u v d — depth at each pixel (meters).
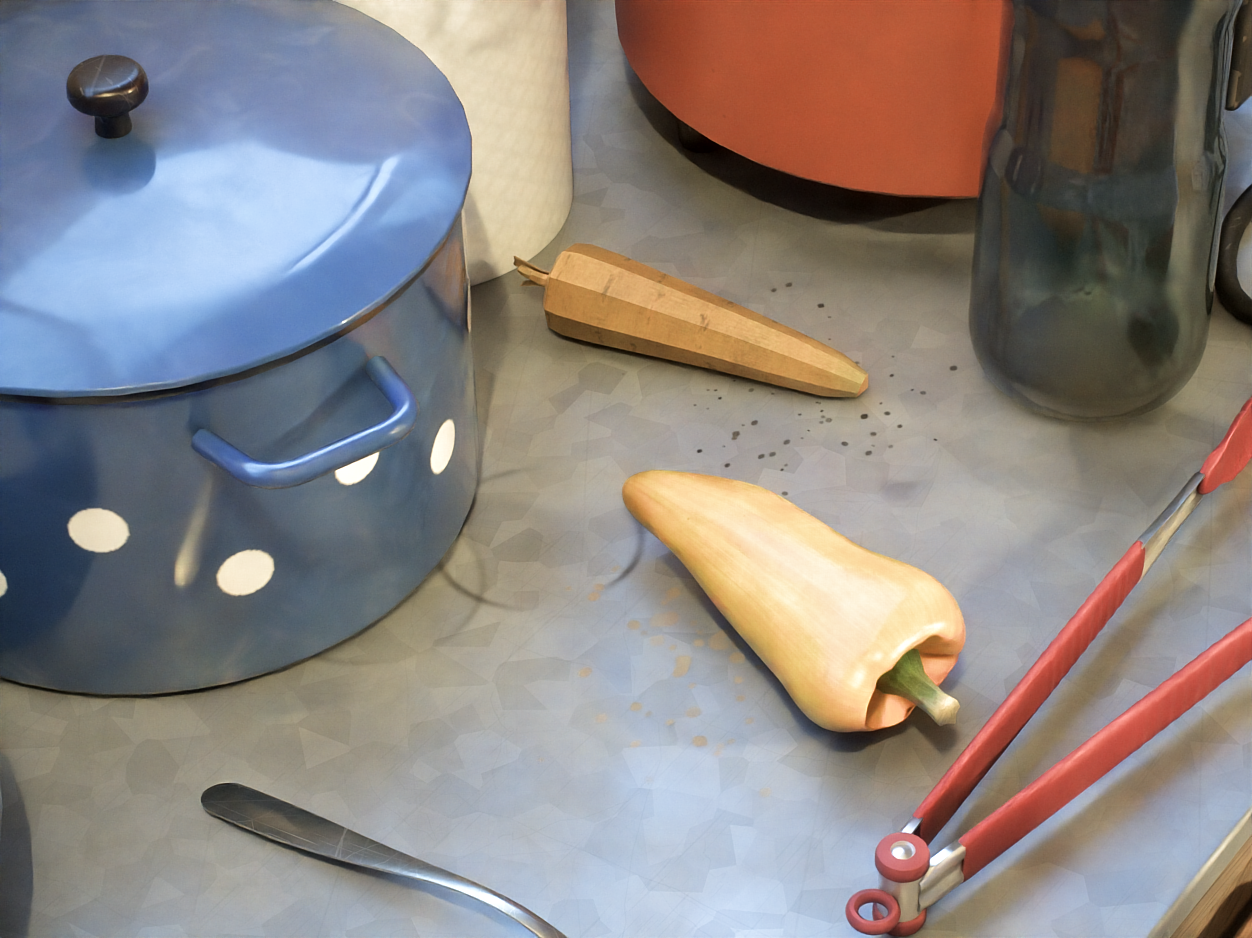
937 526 1.082
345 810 0.990
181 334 0.948
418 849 0.977
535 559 1.073
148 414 0.949
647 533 1.082
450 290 1.019
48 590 0.996
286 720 1.019
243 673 1.026
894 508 1.089
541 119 1.165
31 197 0.988
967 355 1.150
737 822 0.983
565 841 0.979
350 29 1.069
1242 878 1.609
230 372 0.943
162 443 0.957
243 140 1.009
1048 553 1.071
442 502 1.055
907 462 1.107
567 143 1.199
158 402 0.947
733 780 0.996
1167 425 1.119
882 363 1.147
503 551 1.076
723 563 1.020
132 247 0.971
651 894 0.962
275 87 1.033
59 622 1.005
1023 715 0.996
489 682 1.030
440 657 1.039
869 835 0.978
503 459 1.112
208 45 1.052
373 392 0.991
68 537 0.980
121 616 1.001
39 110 1.021
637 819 0.985
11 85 1.035
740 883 0.964
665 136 1.254
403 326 0.990
